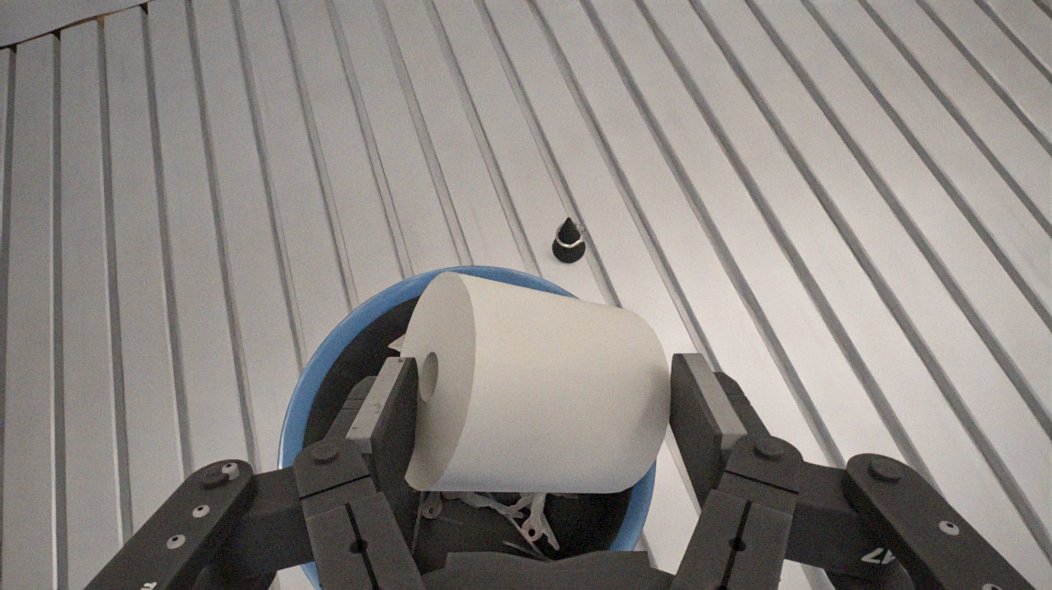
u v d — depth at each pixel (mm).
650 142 470
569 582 79
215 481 97
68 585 383
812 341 397
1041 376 376
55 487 399
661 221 441
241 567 101
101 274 461
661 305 415
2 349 449
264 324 433
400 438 130
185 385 420
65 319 448
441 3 549
